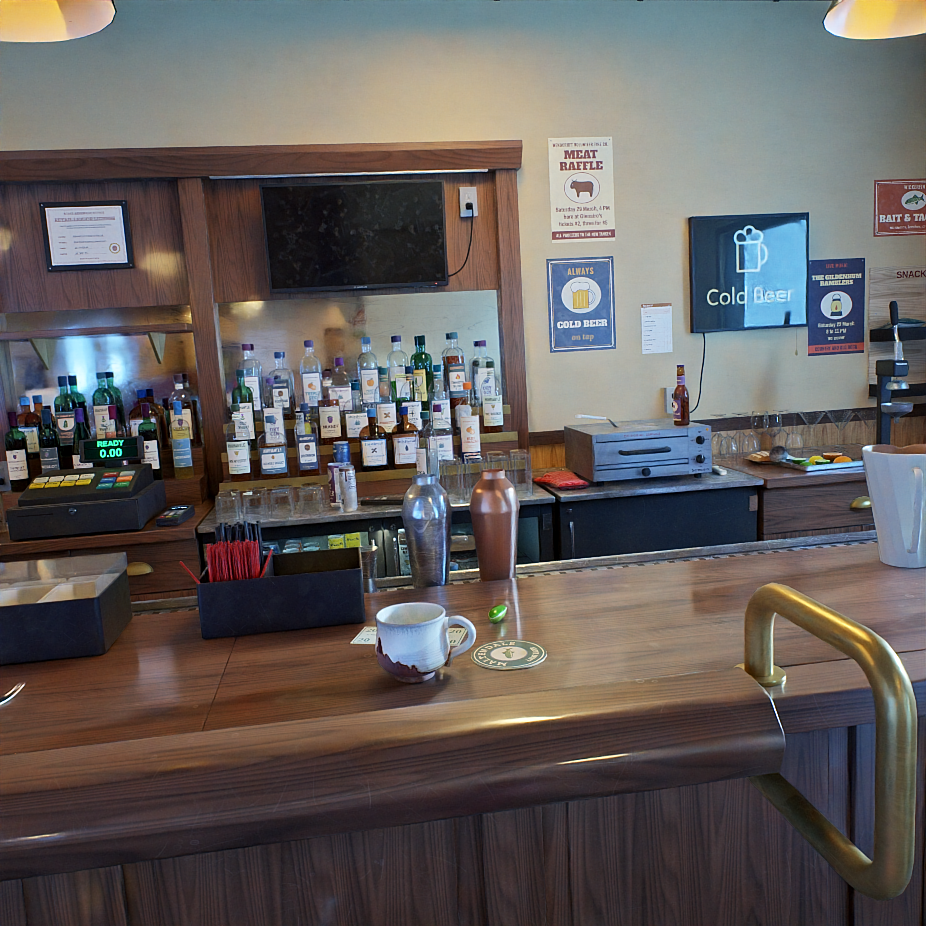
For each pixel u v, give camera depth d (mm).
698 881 1247
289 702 956
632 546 3019
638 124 3460
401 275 3295
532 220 3446
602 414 3606
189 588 2780
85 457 2930
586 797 828
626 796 1210
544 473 3423
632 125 3457
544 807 1198
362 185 3180
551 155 3418
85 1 1068
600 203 3476
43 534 2663
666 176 3508
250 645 1153
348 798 779
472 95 3342
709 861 1246
